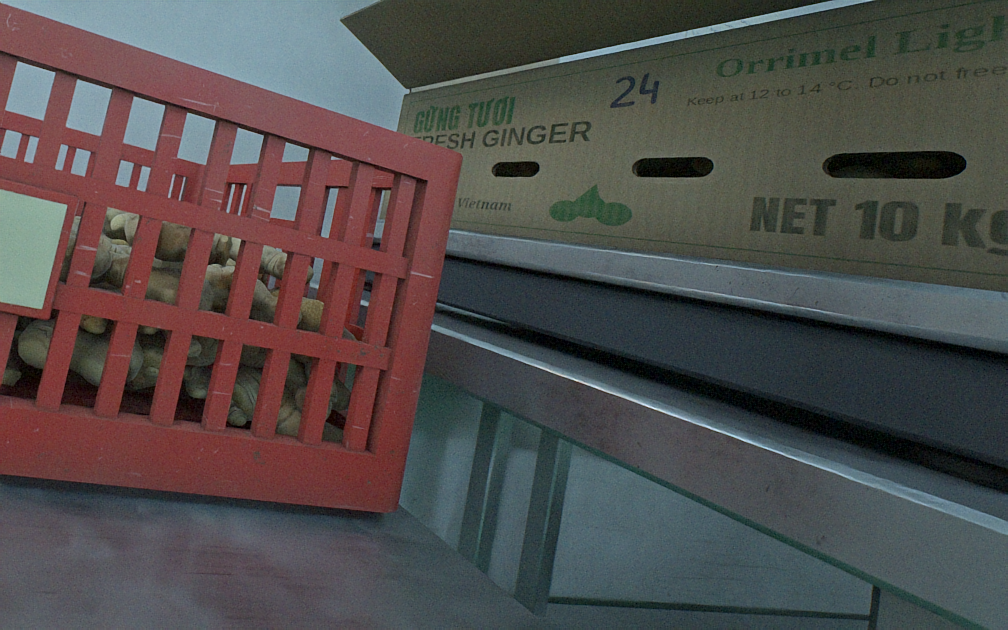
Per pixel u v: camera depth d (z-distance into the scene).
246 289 0.269
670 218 0.403
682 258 0.348
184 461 0.256
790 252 0.339
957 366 0.250
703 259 0.339
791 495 0.215
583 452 1.032
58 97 0.246
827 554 0.203
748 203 0.363
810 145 0.342
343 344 0.283
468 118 0.606
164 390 0.257
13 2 0.758
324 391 0.280
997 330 0.235
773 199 0.352
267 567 0.225
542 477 0.911
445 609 0.226
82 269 0.247
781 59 0.365
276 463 0.269
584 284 0.413
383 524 0.288
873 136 0.318
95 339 0.289
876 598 0.208
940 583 0.180
